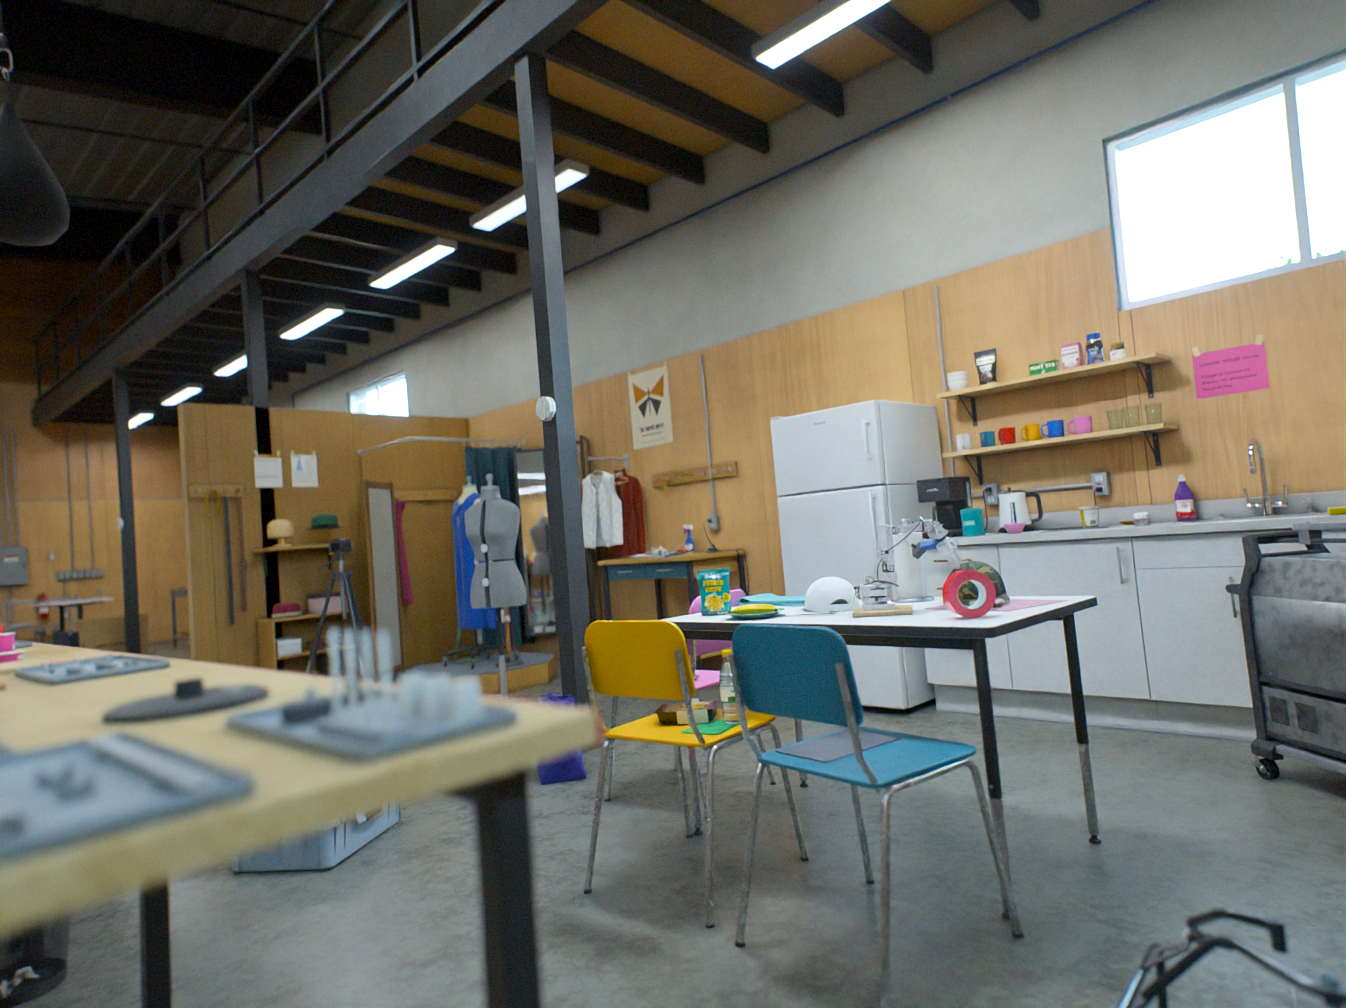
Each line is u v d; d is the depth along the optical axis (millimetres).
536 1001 801
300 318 8768
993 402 4825
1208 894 2232
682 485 6564
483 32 4634
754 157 6014
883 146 5299
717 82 5343
